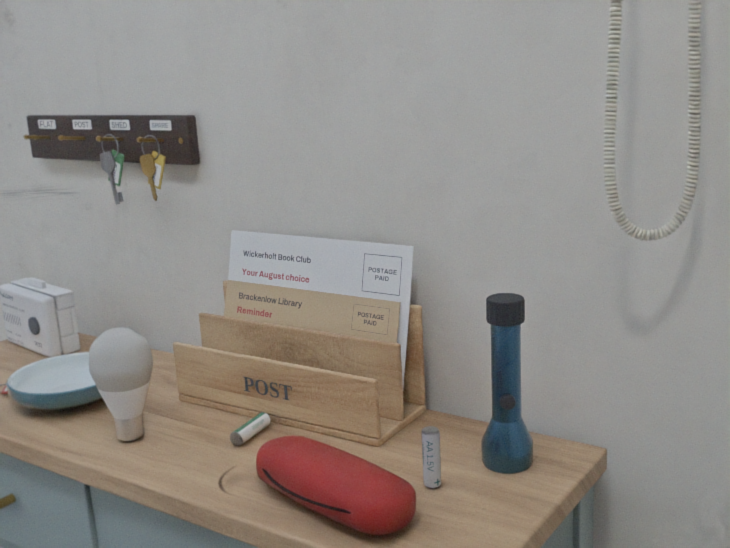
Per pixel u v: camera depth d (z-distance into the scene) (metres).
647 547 0.796
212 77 0.960
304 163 0.916
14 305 1.114
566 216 0.764
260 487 0.737
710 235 0.698
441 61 0.797
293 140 0.917
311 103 0.892
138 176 1.067
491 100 0.778
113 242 1.125
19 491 0.890
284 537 0.665
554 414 0.818
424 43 0.802
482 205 0.808
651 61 0.692
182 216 1.040
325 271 0.894
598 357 0.779
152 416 0.894
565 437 0.817
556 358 0.803
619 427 0.783
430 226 0.846
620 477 0.794
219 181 0.992
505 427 0.735
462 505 0.691
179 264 1.063
